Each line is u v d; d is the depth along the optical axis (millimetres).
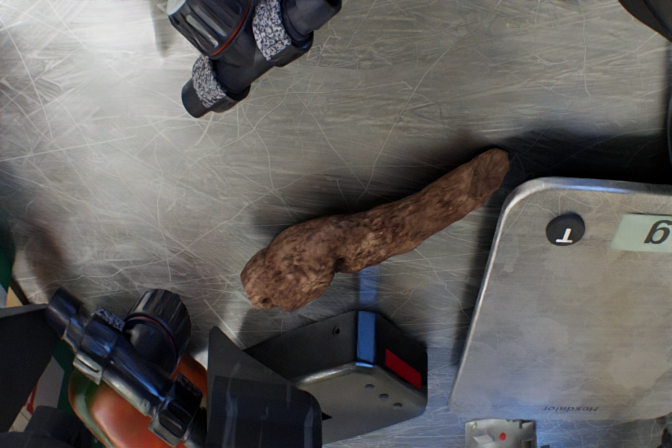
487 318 345
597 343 360
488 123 269
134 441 378
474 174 277
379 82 257
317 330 390
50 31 245
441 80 254
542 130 269
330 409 406
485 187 279
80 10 237
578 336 355
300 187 307
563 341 360
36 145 295
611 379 393
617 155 276
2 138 293
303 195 311
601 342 359
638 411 430
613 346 362
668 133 254
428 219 288
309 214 321
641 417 438
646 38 229
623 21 225
